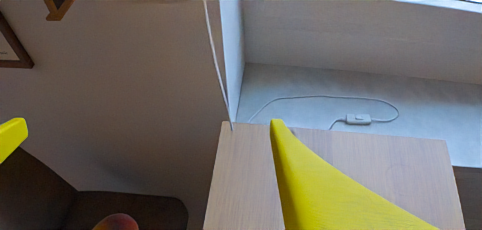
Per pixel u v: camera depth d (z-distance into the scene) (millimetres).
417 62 844
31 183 786
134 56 581
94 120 775
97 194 967
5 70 647
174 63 586
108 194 969
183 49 556
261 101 838
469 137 774
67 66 620
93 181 1109
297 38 828
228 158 616
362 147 629
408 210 554
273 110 822
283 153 78
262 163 610
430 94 854
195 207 1193
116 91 671
